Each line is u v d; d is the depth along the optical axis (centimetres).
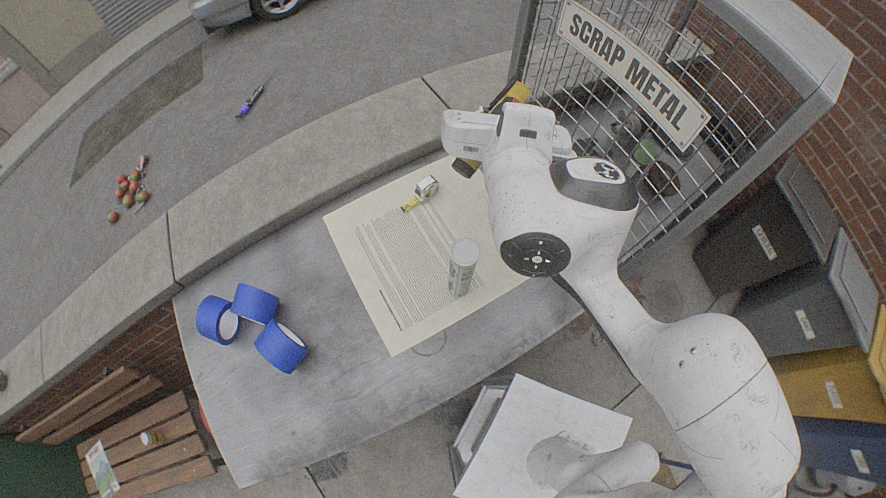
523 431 80.3
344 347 74.5
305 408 68.5
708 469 16.2
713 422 16.9
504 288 80.1
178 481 86.4
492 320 77.2
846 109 68.1
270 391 69.5
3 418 47.8
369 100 95.8
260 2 244.1
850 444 66.5
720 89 140.4
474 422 130.6
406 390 71.0
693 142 111.6
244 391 69.0
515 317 77.4
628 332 32.6
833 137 80.5
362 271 81.5
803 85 19.8
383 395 70.5
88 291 70.4
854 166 74.1
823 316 82.8
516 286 80.3
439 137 90.4
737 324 20.0
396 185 90.7
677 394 20.9
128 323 70.8
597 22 47.3
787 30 25.5
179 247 77.2
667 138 108.4
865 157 67.0
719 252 149.1
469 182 91.2
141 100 246.2
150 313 78.8
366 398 70.1
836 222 85.0
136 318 72.1
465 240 58.9
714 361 18.8
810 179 92.5
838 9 51.0
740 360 17.4
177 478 86.9
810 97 19.6
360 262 82.4
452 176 91.9
